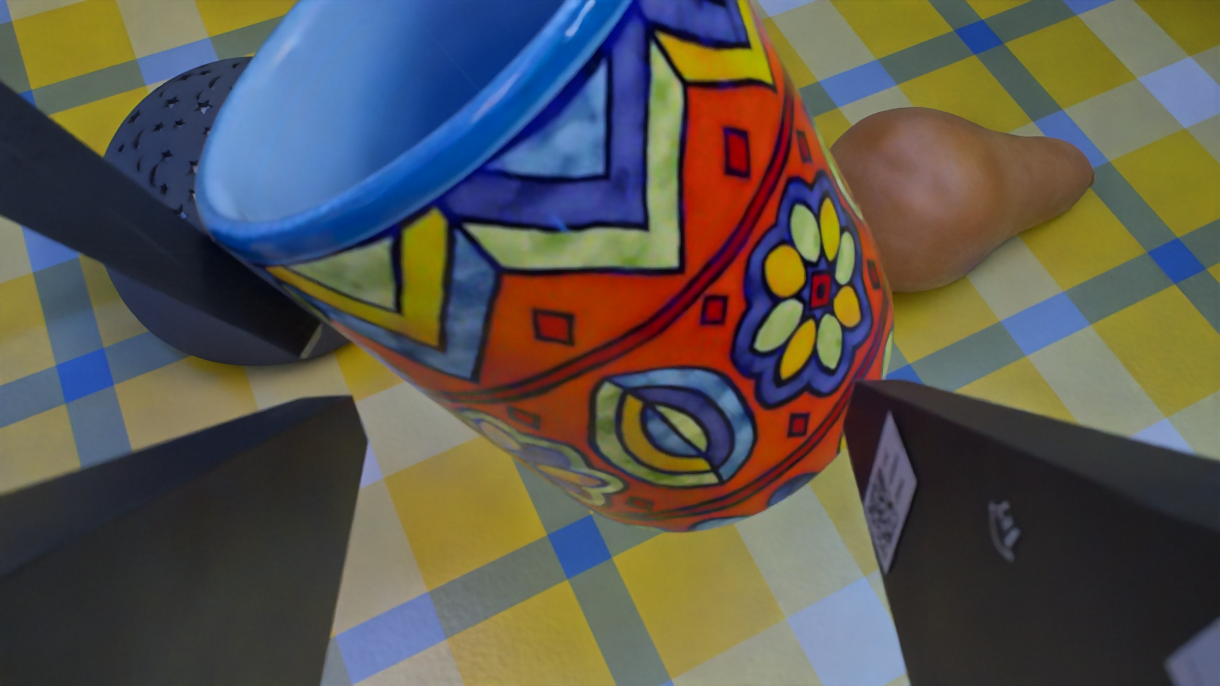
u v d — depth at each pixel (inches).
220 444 3.25
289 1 15.70
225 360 12.00
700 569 11.56
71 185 4.08
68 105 14.49
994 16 16.22
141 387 12.38
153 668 2.46
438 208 3.88
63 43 15.06
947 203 11.37
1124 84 15.60
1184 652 2.02
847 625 11.33
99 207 4.20
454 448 12.16
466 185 3.83
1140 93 15.52
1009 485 2.87
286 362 12.12
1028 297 13.60
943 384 12.89
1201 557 1.97
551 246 4.16
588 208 4.11
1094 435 3.02
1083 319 13.46
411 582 11.35
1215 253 14.09
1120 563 2.27
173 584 2.58
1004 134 12.76
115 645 2.28
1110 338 13.34
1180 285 13.80
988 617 3.06
